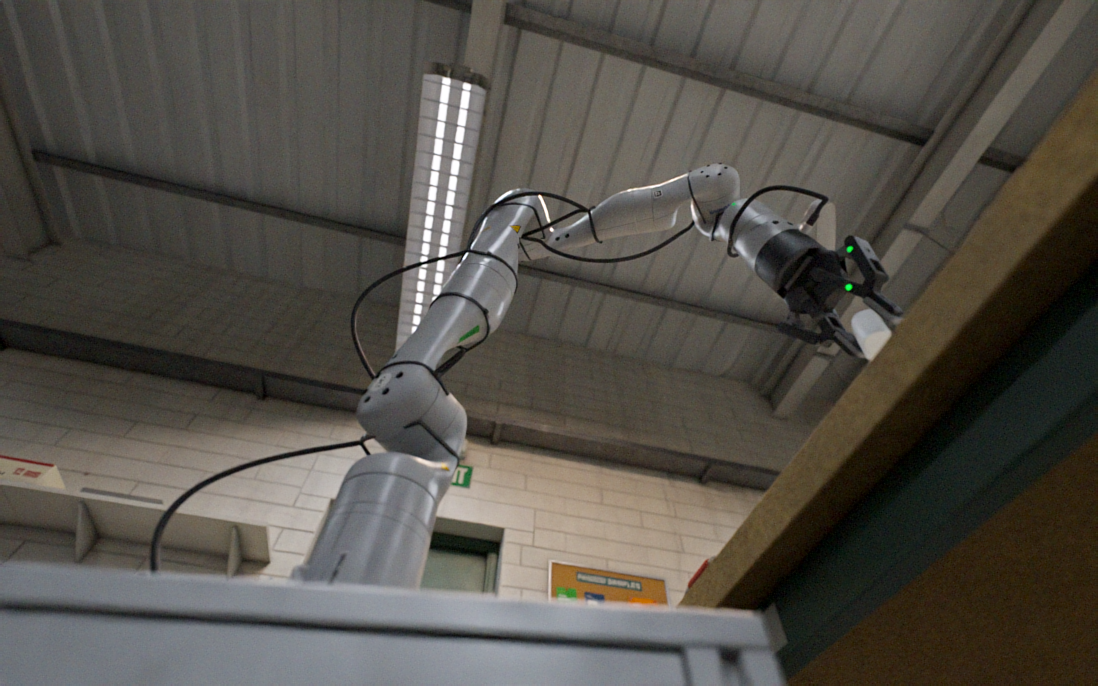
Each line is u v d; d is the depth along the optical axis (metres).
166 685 0.186
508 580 2.351
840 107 2.885
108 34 2.902
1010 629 0.474
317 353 3.253
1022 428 0.273
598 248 3.569
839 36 2.811
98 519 1.992
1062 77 2.897
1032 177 0.264
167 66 2.964
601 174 3.301
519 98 3.022
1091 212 0.244
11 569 0.213
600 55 2.910
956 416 0.311
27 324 2.648
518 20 2.790
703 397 3.913
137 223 3.536
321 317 3.553
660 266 3.639
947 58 2.855
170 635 0.200
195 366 2.733
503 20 2.668
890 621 0.470
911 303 3.752
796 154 3.173
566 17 2.801
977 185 3.259
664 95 3.006
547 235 0.843
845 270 0.564
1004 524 0.384
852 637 0.489
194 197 3.274
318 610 0.210
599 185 3.342
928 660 0.513
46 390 2.554
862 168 3.214
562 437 2.984
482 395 3.316
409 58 2.913
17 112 2.985
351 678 0.193
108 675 0.187
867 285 0.527
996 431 0.286
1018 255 0.262
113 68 2.995
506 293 0.685
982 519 0.301
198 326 3.183
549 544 2.555
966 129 2.812
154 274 3.481
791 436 3.788
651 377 3.957
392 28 2.830
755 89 2.962
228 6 2.787
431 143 2.186
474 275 0.662
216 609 0.207
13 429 2.348
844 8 2.756
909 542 0.324
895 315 0.503
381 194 3.378
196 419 2.634
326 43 2.896
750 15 2.784
